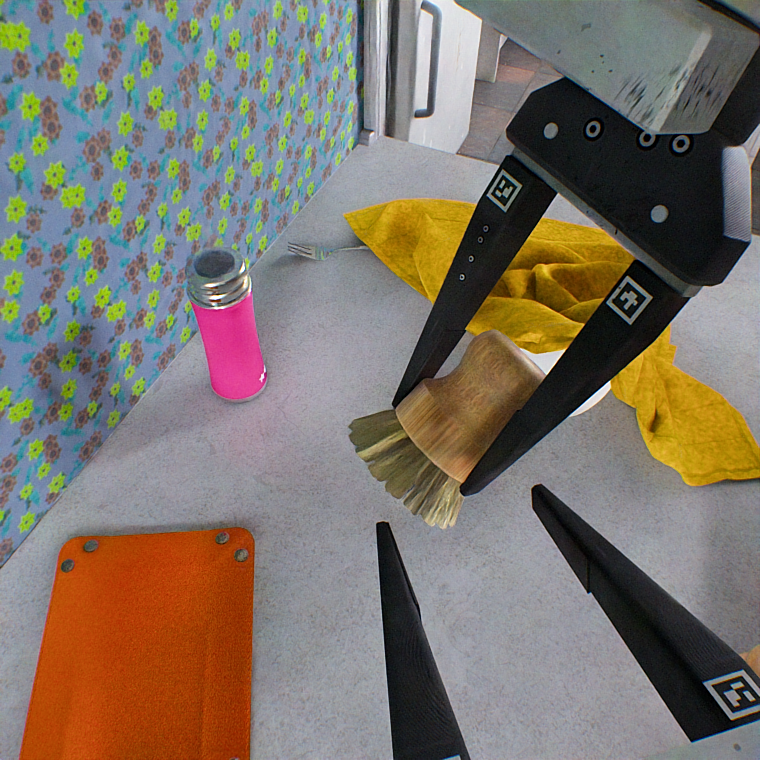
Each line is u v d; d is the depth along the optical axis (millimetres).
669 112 149
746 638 556
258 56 697
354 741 504
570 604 574
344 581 585
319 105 861
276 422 690
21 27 431
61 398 591
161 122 593
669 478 655
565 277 793
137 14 522
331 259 851
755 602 576
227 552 591
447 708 182
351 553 601
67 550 590
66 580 574
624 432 689
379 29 908
